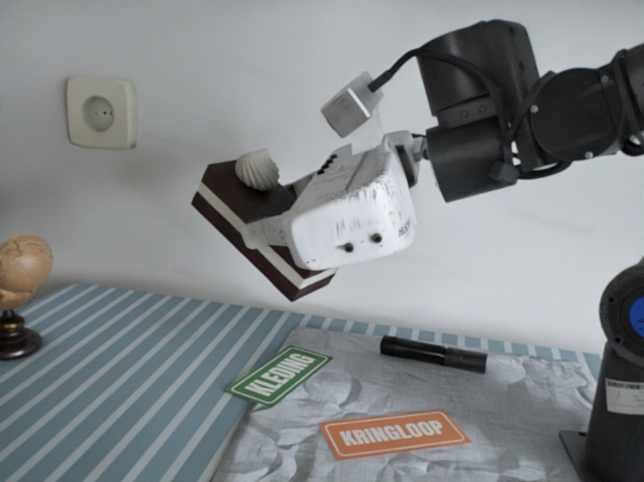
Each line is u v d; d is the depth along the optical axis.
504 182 0.418
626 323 0.368
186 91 0.708
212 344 0.578
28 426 0.438
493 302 0.693
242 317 0.640
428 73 0.438
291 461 0.416
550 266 0.670
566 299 0.675
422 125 0.661
